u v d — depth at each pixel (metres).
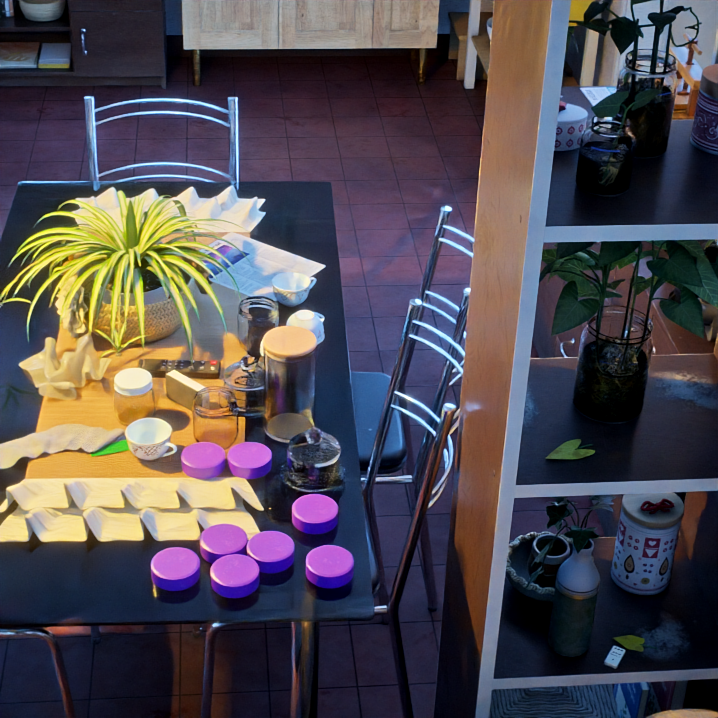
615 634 2.612
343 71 6.331
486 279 2.341
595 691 2.820
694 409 2.469
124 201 3.082
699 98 2.236
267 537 2.444
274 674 3.243
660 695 2.860
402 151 5.640
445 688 2.899
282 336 2.660
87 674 3.226
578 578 2.467
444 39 6.489
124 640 3.320
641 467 2.324
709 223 2.045
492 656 2.477
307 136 5.734
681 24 5.189
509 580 2.655
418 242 5.006
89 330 3.038
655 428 2.418
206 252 3.341
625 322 2.423
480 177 2.371
